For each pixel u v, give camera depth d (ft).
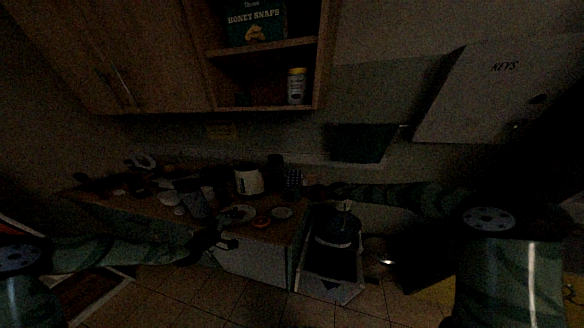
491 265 0.477
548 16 1.399
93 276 3.276
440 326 0.581
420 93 1.977
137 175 3.786
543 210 0.434
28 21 1.849
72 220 3.553
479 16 1.495
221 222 1.407
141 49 1.706
